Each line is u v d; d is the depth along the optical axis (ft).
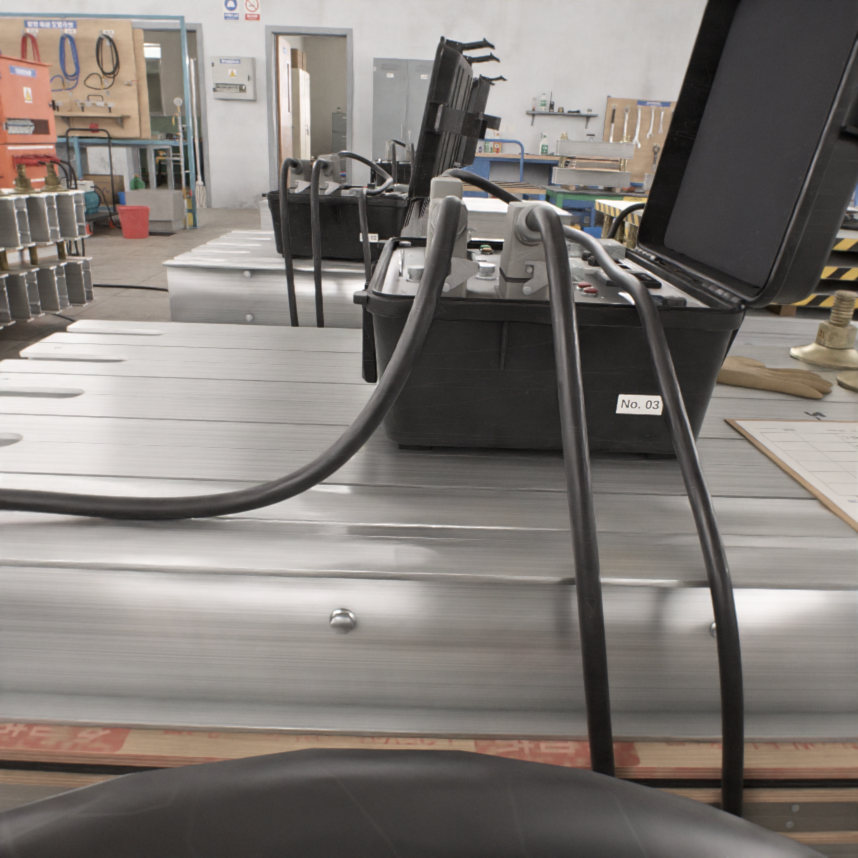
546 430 2.659
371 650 2.200
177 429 2.854
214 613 2.145
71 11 27.666
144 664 2.213
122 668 2.218
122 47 21.784
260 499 2.161
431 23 28.038
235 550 2.043
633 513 2.354
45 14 21.450
